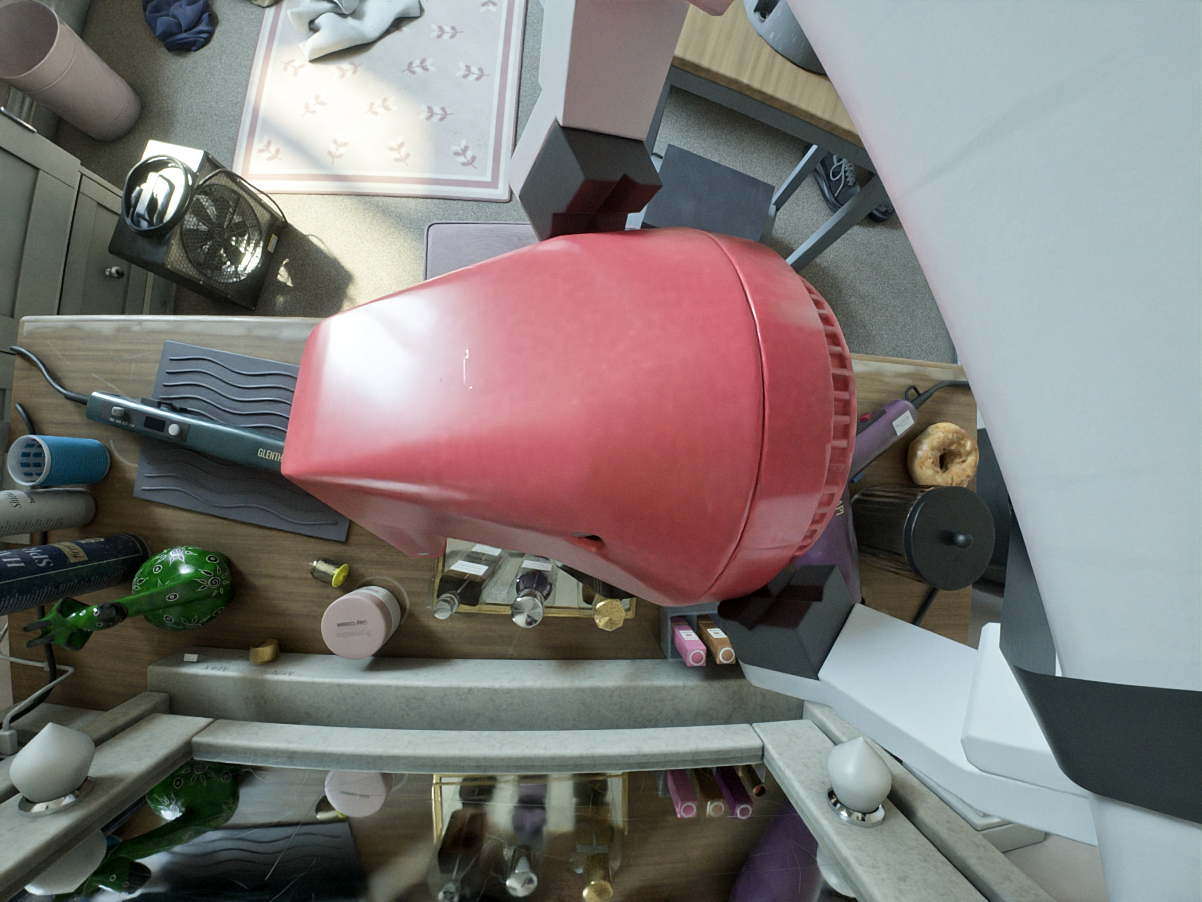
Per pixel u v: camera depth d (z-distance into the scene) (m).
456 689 0.341
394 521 0.067
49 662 0.337
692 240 0.053
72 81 0.851
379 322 0.055
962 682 0.050
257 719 0.324
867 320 1.261
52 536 0.351
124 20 1.040
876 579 0.435
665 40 0.050
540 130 0.053
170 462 0.362
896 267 1.276
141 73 1.048
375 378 0.052
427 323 0.053
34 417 0.351
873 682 0.053
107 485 0.359
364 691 0.334
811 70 0.493
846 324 1.253
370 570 0.384
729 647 0.338
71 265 0.775
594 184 0.053
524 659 0.397
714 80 0.496
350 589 0.382
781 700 0.370
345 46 1.082
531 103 1.167
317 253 1.101
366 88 1.114
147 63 1.050
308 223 1.099
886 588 0.436
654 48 0.050
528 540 0.058
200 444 0.332
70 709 0.343
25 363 0.350
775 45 0.484
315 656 0.369
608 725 0.354
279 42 1.088
